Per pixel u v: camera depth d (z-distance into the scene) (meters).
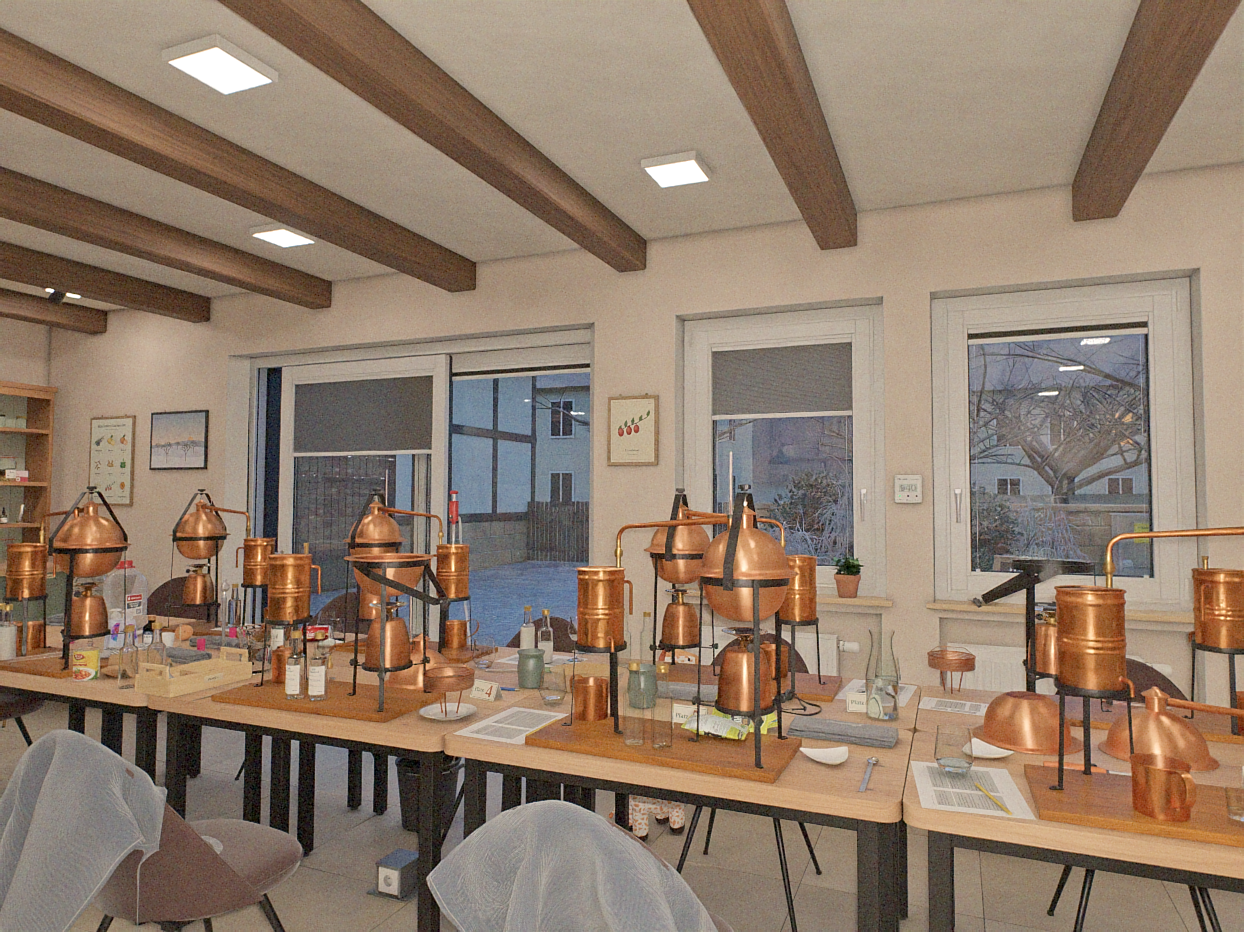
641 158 3.066
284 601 2.476
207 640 3.235
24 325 5.727
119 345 5.579
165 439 5.335
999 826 1.535
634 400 4.015
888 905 2.052
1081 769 1.785
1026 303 3.459
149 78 2.494
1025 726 1.971
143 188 3.387
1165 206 3.171
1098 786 1.663
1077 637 1.636
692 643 2.685
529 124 2.791
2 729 4.619
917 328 3.517
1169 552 3.216
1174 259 3.152
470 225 3.831
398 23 2.199
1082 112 2.687
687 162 3.029
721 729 1.972
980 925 2.540
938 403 3.600
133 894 1.761
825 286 3.682
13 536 5.629
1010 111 2.682
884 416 3.557
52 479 5.801
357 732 2.146
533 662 2.577
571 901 1.330
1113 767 1.840
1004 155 3.026
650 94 2.580
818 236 3.499
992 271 3.408
